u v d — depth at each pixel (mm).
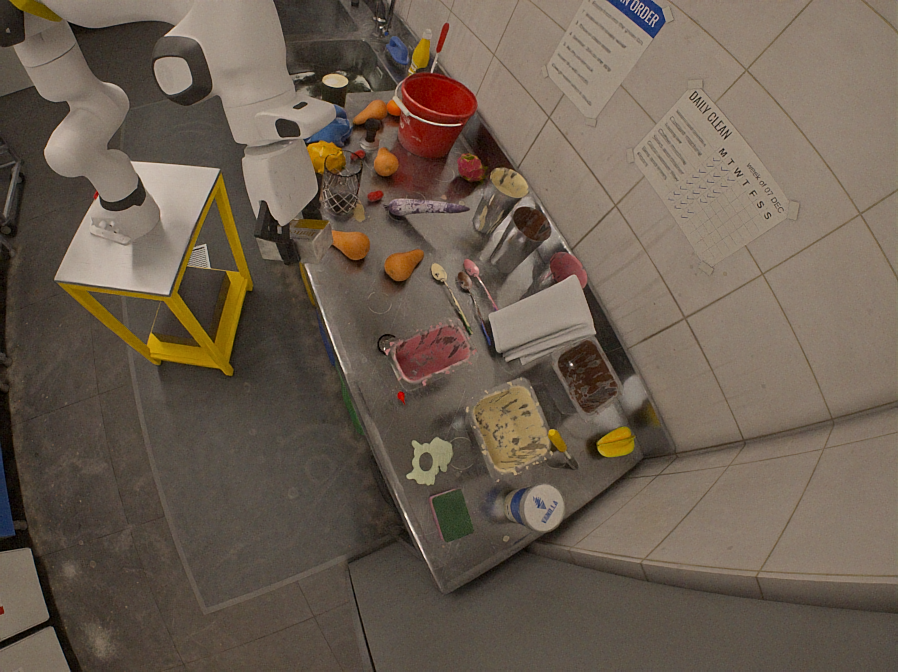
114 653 899
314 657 1154
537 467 803
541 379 893
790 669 183
